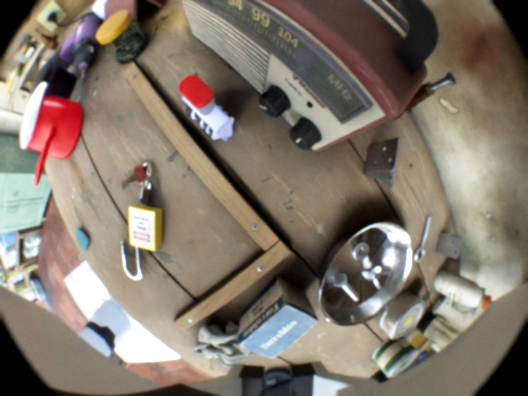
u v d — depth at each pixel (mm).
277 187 209
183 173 199
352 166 217
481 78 70
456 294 172
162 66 191
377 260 213
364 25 70
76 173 181
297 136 158
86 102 178
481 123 107
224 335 173
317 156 213
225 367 210
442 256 246
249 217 193
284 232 211
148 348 381
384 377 741
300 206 212
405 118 226
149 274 197
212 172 189
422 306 198
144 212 175
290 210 211
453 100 137
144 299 197
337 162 215
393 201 225
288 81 132
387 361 190
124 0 114
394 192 225
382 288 212
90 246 186
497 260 124
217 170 189
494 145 97
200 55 196
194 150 186
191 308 193
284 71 125
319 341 222
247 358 205
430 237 238
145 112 192
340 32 69
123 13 110
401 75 73
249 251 208
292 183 211
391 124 223
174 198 199
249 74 169
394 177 222
